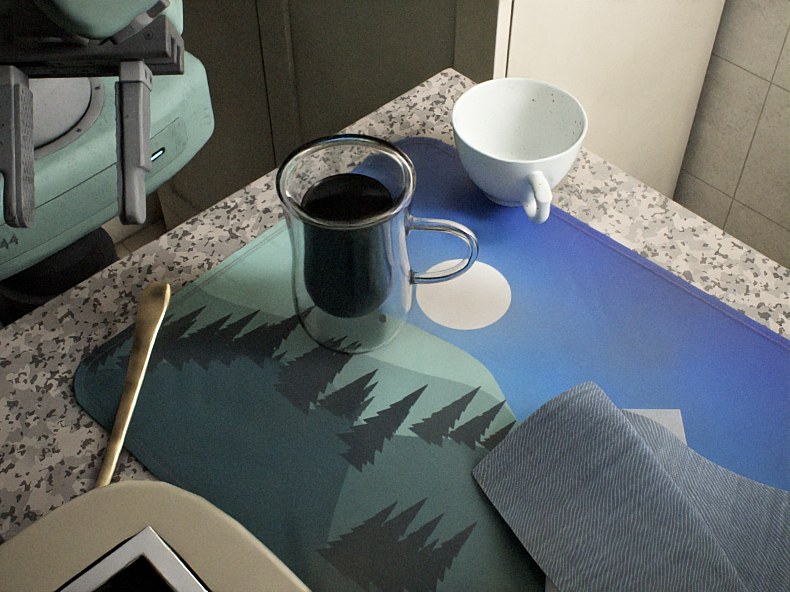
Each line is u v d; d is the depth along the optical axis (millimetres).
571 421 543
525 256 672
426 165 735
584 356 615
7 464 570
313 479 559
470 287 654
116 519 332
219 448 573
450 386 601
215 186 1682
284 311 642
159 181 1052
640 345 621
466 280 658
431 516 543
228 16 1346
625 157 1316
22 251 963
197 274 667
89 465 569
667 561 494
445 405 592
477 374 607
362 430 581
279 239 685
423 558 527
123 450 576
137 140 530
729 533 530
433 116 776
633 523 506
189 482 559
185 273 668
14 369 615
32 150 545
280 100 1344
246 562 321
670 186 1482
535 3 975
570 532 511
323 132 1320
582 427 539
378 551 530
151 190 1050
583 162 739
